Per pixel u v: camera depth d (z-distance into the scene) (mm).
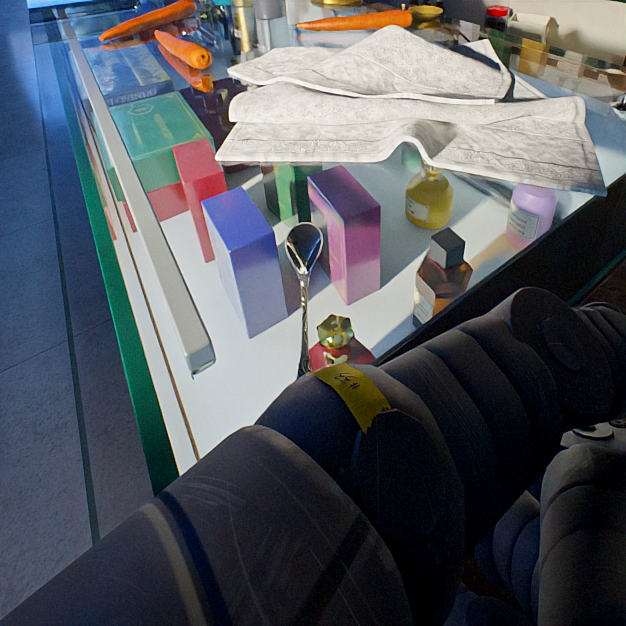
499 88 428
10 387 1028
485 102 347
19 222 1541
